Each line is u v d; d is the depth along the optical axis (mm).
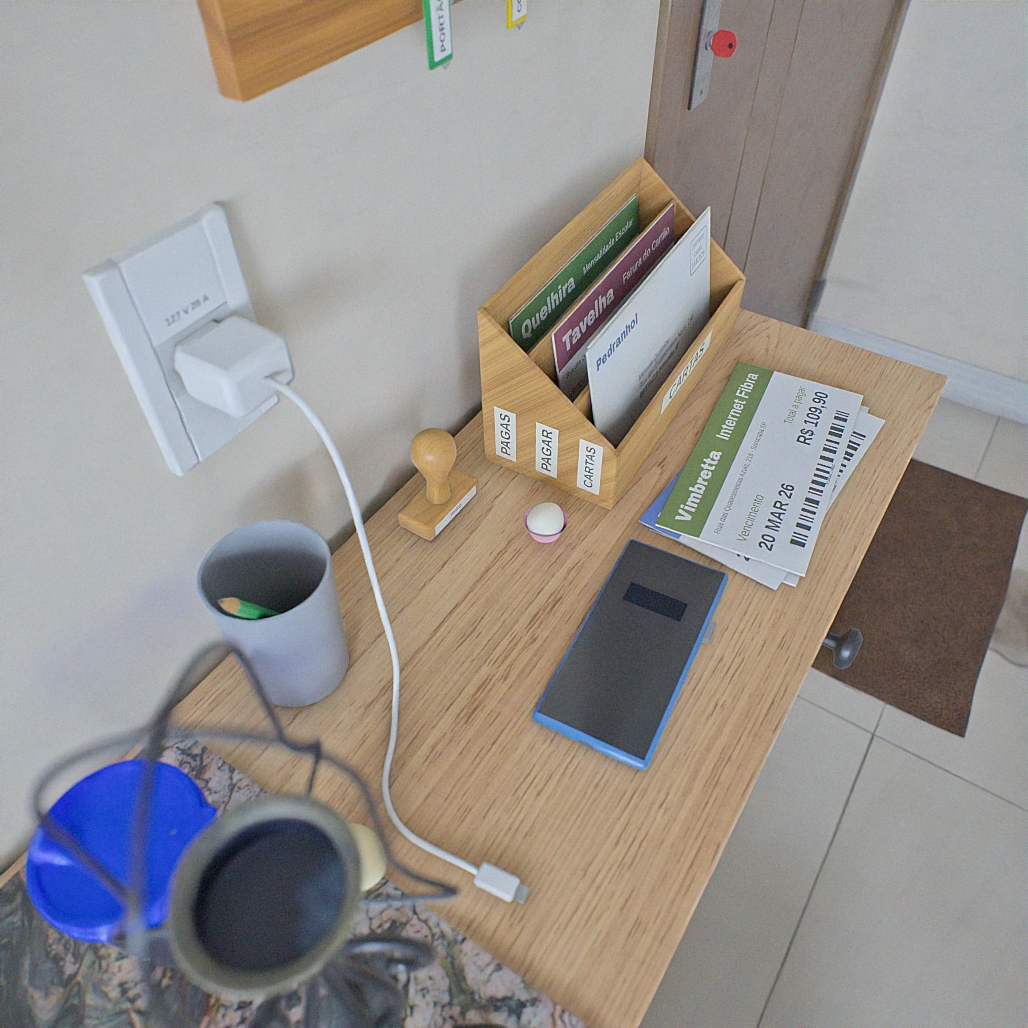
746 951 1133
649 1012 1085
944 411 1881
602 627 526
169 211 375
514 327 578
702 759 475
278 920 227
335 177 454
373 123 462
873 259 1810
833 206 1645
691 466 627
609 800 459
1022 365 1775
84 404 379
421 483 627
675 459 642
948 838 1232
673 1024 1076
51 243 335
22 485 369
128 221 360
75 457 386
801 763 1315
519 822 452
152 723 512
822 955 1128
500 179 593
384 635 535
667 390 618
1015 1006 1084
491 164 576
